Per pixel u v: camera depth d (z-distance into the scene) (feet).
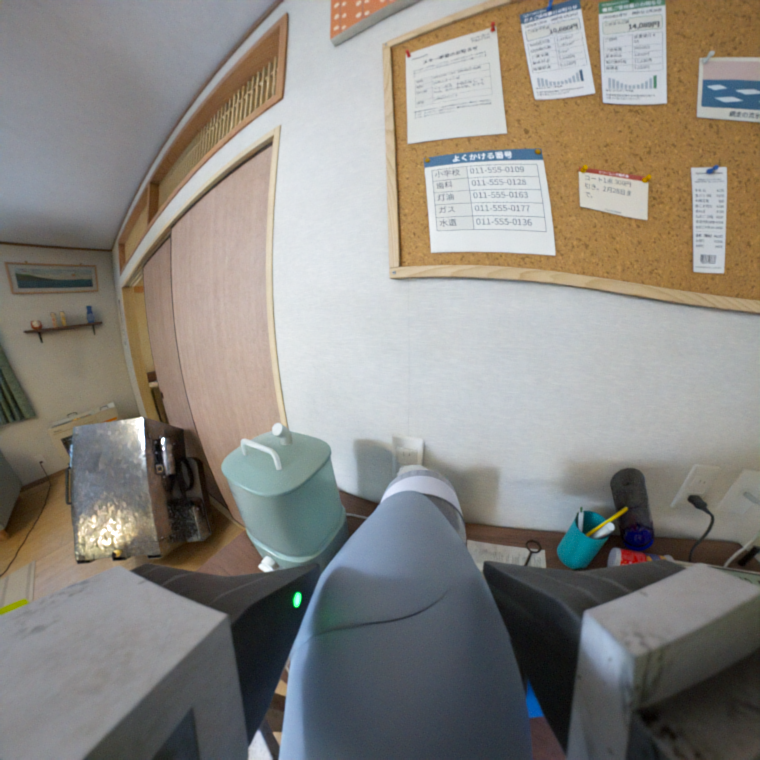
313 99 1.123
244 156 1.536
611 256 0.799
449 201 1.070
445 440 1.534
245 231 1.823
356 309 1.533
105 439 2.345
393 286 1.395
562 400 1.159
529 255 1.003
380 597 0.193
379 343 1.535
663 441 0.885
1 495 1.966
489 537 1.416
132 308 5.012
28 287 2.899
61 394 3.992
